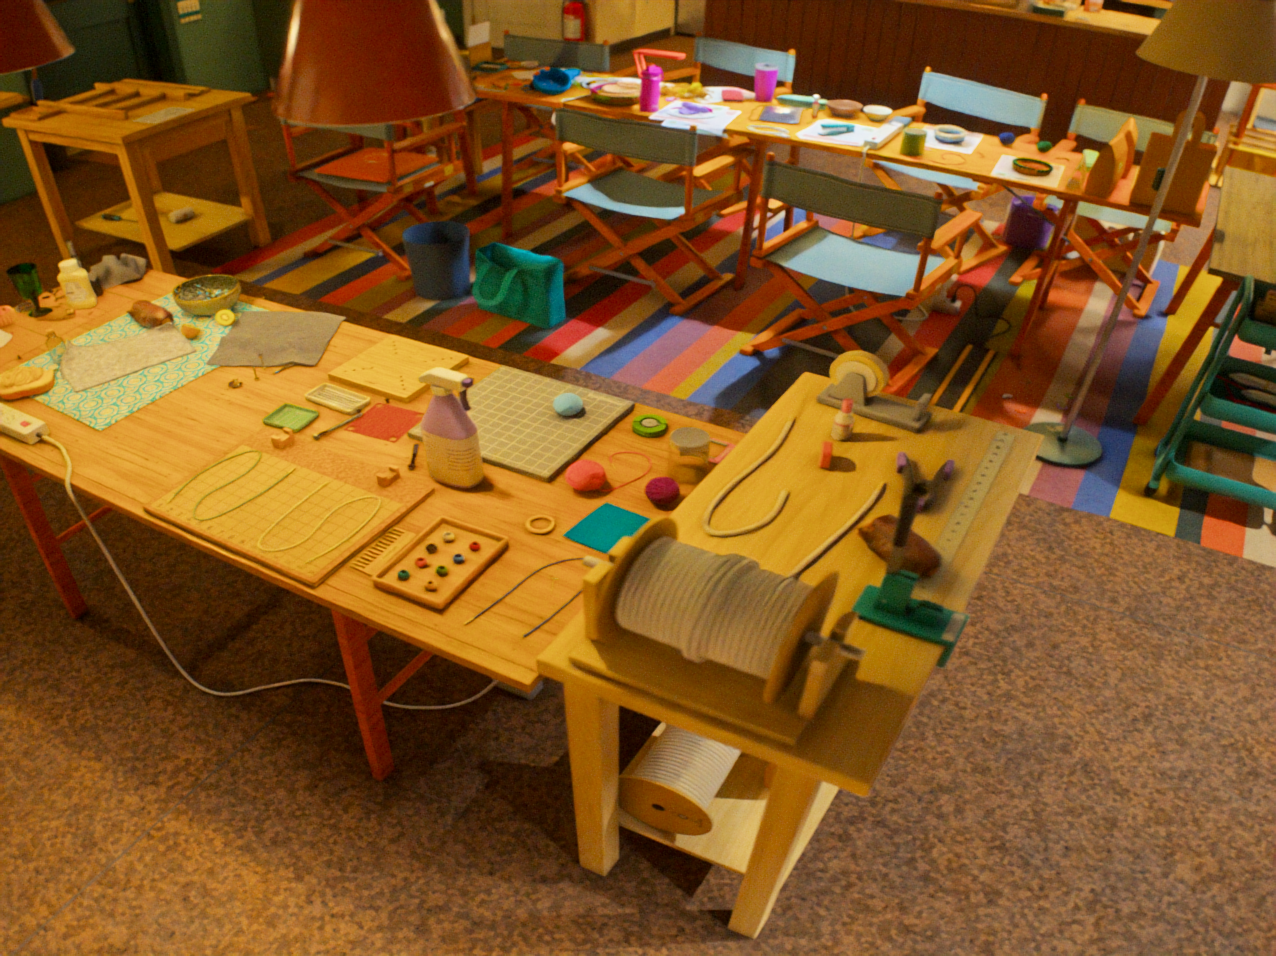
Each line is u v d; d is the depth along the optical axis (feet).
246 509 5.405
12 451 5.870
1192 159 9.218
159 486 5.625
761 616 3.625
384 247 12.801
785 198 9.869
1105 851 6.155
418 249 11.768
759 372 11.081
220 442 6.004
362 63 3.704
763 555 4.746
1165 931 5.632
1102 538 8.853
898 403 5.771
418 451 5.976
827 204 9.638
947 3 17.220
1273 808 6.388
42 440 5.977
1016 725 7.071
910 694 4.047
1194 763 6.748
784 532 4.888
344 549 5.161
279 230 14.197
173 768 6.518
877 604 4.393
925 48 18.356
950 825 6.356
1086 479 9.592
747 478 5.241
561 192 11.828
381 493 5.559
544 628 4.806
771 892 5.026
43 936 5.344
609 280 12.904
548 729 6.982
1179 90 16.667
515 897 5.858
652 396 10.621
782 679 3.725
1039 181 10.168
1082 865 6.070
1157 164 9.417
